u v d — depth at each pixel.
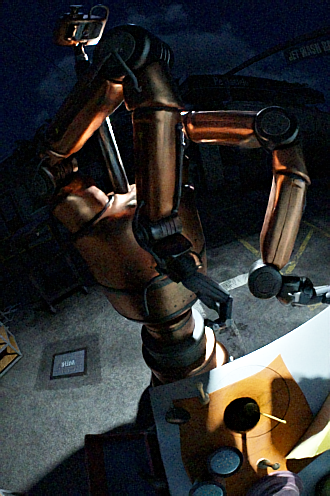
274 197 0.289
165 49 0.152
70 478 0.531
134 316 0.535
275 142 0.258
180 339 0.741
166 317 0.533
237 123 0.309
